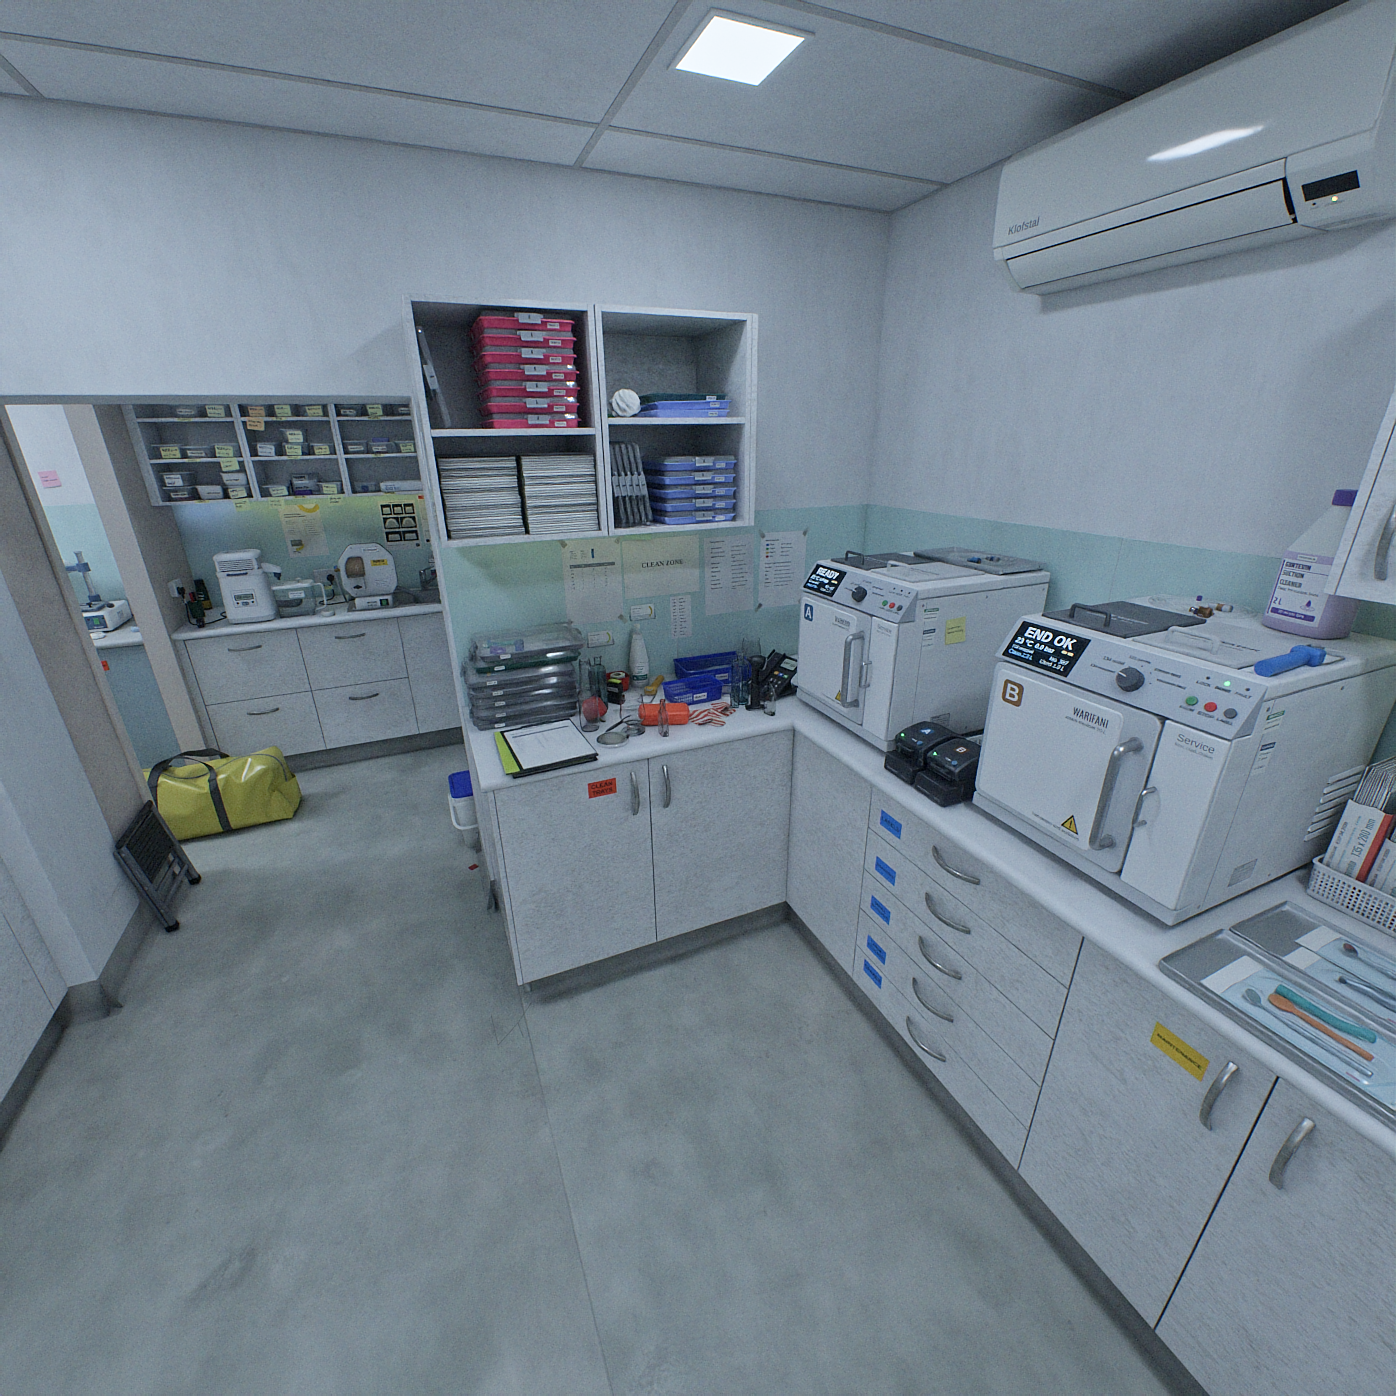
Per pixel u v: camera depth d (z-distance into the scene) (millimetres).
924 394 2262
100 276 1543
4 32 1173
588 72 1366
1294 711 1072
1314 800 1231
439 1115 1793
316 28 1198
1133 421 1635
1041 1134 1422
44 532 2211
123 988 2214
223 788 3035
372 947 2400
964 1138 1712
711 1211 1559
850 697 1934
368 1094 1853
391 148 1676
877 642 1769
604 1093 1849
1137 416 1624
